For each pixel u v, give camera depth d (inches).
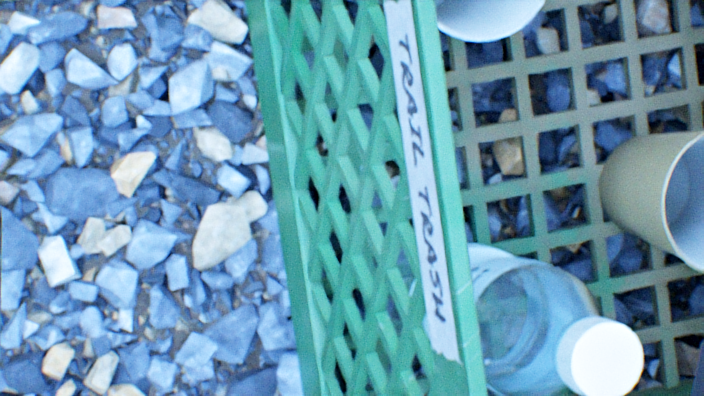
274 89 40.26
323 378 40.95
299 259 40.75
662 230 40.51
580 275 44.18
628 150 42.82
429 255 33.68
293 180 40.35
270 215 42.02
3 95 40.10
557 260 44.25
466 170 42.73
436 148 32.63
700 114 44.26
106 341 41.03
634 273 44.13
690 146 43.31
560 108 43.76
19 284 40.21
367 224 36.76
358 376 38.72
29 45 39.89
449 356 33.65
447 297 33.24
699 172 43.72
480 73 42.48
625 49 43.51
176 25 41.00
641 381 45.25
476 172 42.67
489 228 43.74
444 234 32.94
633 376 35.11
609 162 43.33
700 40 44.07
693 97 44.14
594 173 43.54
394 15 33.19
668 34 43.80
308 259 40.37
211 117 41.41
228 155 41.57
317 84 37.94
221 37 41.16
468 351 33.09
